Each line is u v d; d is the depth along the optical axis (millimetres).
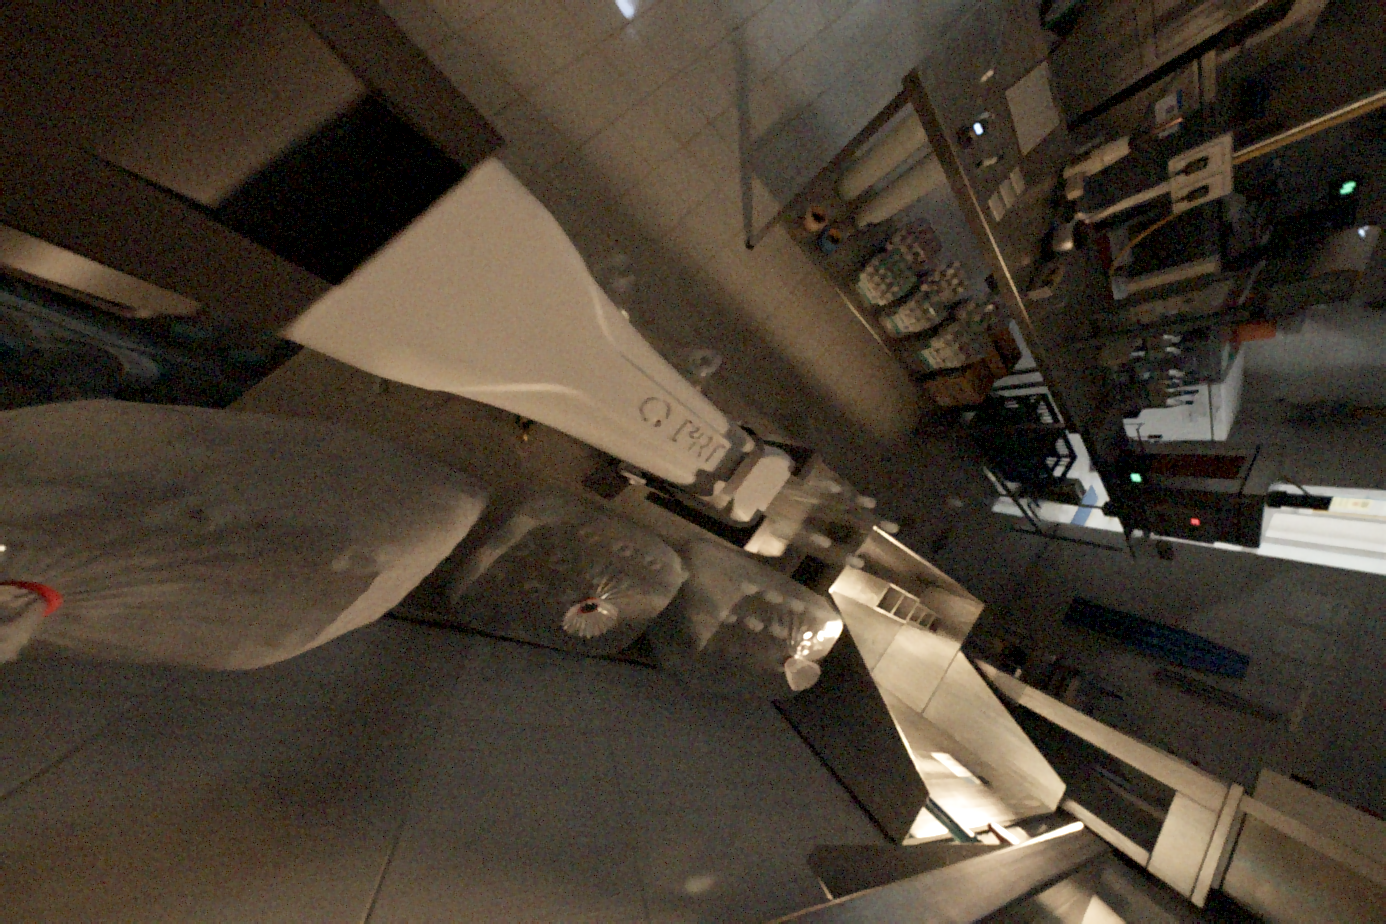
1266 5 1536
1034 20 940
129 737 221
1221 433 2973
